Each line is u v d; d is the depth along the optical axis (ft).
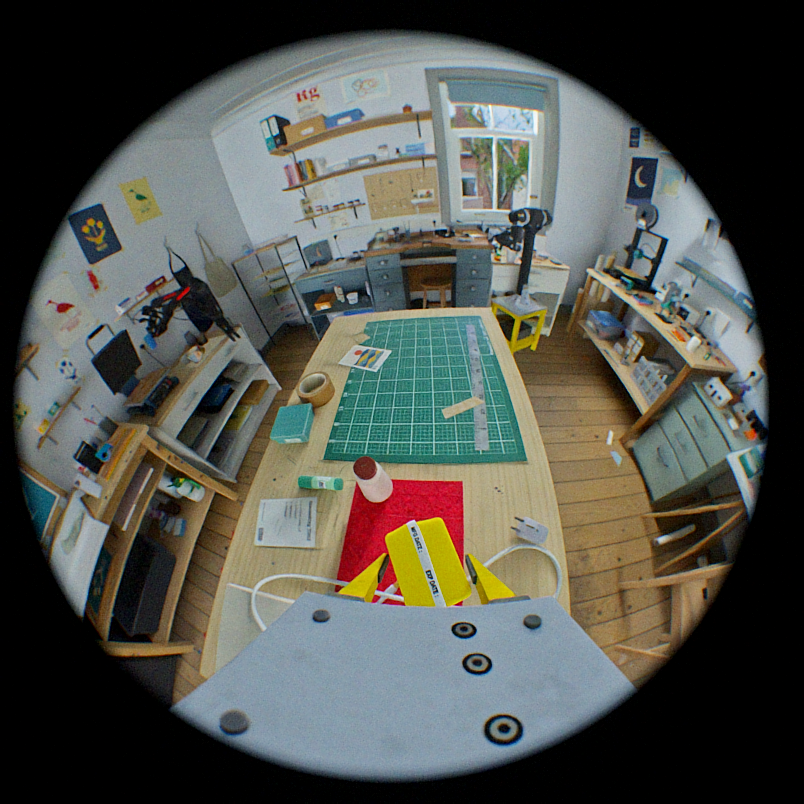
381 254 5.393
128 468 2.206
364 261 6.144
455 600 0.338
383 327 2.697
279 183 5.090
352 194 5.486
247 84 1.798
